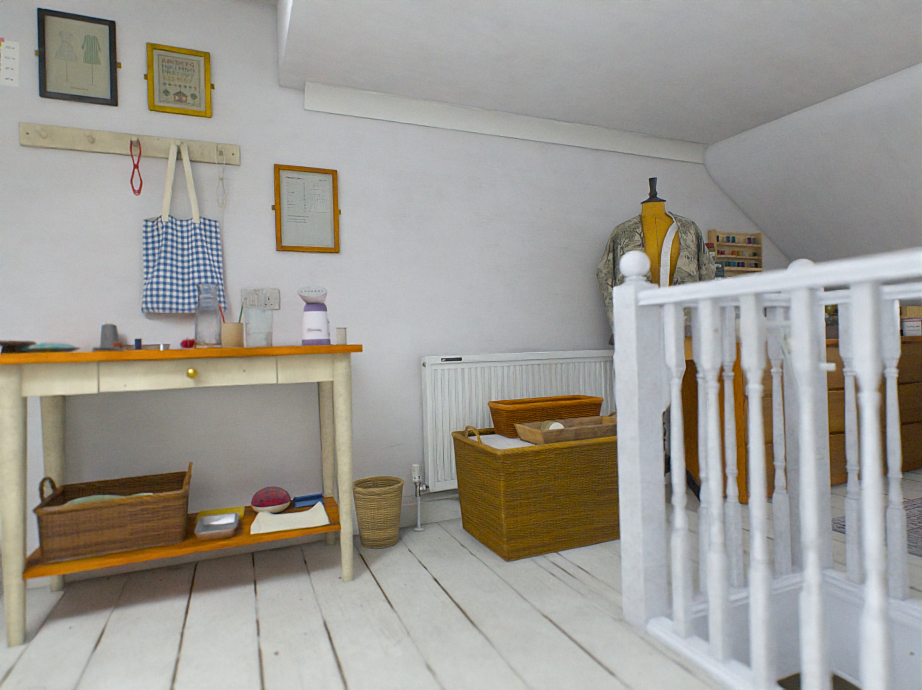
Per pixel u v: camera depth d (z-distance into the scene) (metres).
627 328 1.508
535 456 1.987
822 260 3.248
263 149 2.204
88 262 1.965
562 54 2.047
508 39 1.935
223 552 2.105
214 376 1.697
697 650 1.331
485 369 2.470
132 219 2.021
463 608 1.636
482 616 1.584
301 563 2.015
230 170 2.154
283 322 2.223
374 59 2.043
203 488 2.098
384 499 2.118
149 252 2.012
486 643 1.441
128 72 2.024
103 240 1.984
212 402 2.115
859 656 1.625
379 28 1.845
